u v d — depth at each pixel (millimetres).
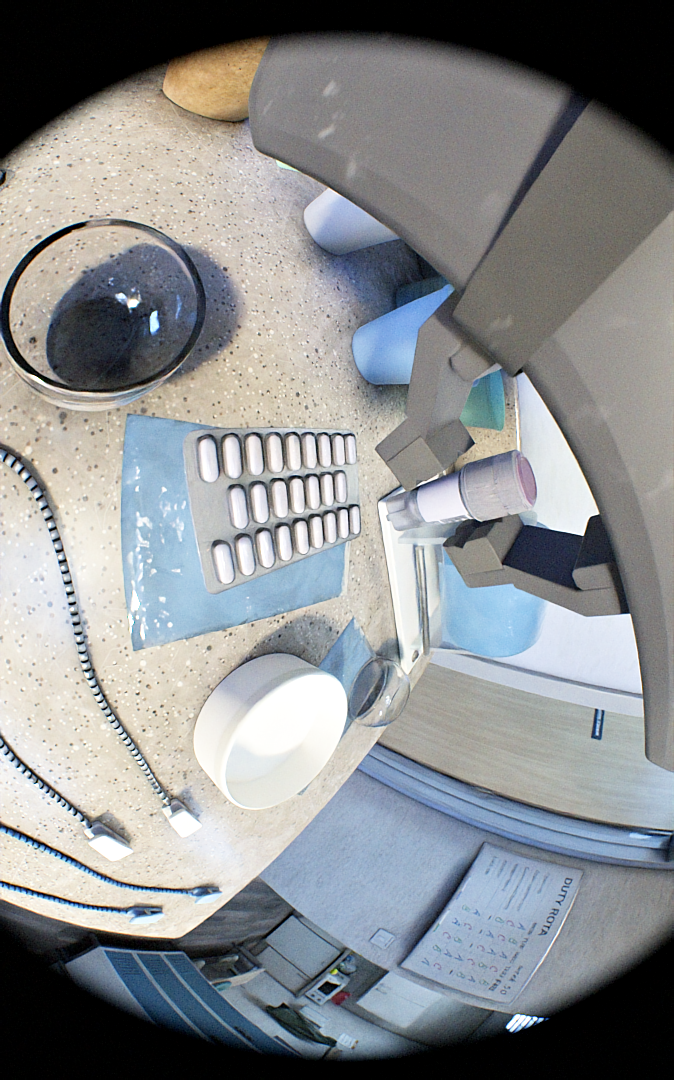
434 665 1731
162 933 82
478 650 257
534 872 649
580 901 405
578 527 309
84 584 89
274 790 155
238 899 1229
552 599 57
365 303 192
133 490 101
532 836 729
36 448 67
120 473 96
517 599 216
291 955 1252
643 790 605
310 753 186
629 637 303
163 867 104
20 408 59
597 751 900
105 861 75
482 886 684
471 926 514
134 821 97
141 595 108
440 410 57
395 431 66
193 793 129
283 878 891
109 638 98
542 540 66
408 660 316
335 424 187
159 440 106
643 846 398
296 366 154
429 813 1123
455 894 669
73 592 83
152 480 107
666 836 360
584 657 368
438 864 860
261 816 175
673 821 381
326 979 948
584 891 441
